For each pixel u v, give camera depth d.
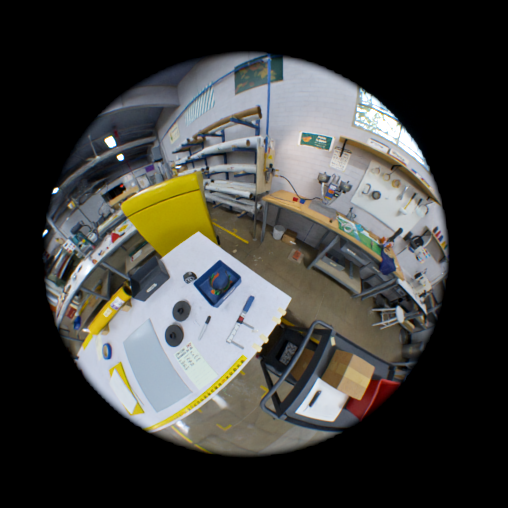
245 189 1.569
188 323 0.372
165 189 0.559
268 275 1.446
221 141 1.361
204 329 0.353
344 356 0.206
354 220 0.950
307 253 1.697
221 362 0.275
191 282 0.509
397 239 0.527
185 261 0.601
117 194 4.762
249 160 1.423
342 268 1.116
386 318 0.669
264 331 0.361
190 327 0.361
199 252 0.649
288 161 1.081
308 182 1.124
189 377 0.214
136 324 0.316
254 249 1.773
